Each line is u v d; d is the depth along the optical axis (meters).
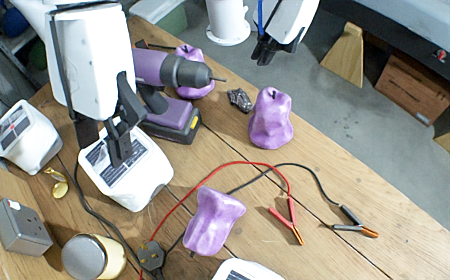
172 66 0.392
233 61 1.898
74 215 0.535
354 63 1.550
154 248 0.455
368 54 1.792
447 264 0.386
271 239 0.468
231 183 0.530
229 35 0.699
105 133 0.489
